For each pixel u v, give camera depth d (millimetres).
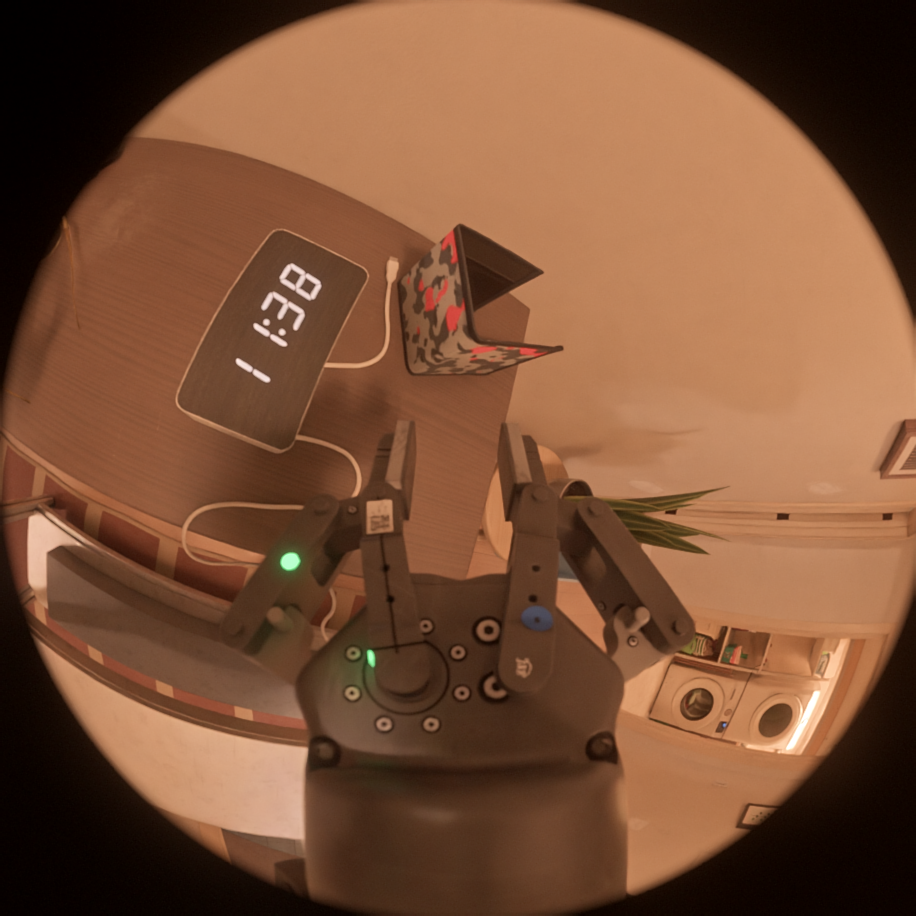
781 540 1332
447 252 226
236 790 236
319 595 100
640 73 86
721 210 174
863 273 104
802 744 1123
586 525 103
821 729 791
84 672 142
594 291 350
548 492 112
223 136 161
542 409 743
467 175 237
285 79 113
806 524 1182
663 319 350
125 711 170
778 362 311
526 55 101
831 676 1348
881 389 194
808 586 1079
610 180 201
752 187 132
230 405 178
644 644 78
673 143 137
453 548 328
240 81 94
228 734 266
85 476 136
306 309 205
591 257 301
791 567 1220
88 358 133
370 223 279
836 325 190
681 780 941
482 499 349
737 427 519
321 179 252
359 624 77
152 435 177
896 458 237
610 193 214
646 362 451
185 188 161
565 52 89
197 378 164
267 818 245
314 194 242
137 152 98
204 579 758
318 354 211
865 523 815
